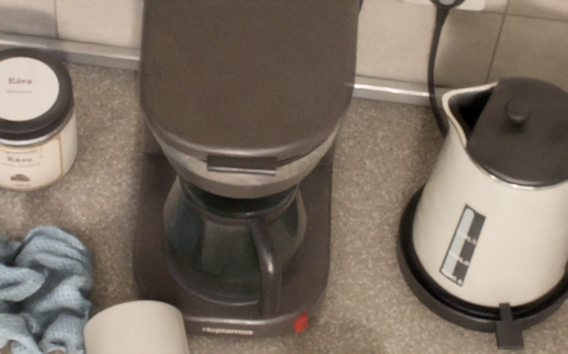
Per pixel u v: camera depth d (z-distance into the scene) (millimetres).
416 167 1739
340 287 1655
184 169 1413
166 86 1377
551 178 1475
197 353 1606
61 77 1647
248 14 1424
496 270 1569
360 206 1708
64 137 1655
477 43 1708
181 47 1401
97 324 1531
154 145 1659
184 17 1418
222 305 1589
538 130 1497
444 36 1704
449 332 1633
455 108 1539
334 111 1373
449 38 1706
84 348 1592
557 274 1612
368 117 1771
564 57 1710
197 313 1582
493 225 1523
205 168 1376
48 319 1609
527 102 1491
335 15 1428
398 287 1658
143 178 1664
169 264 1607
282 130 1359
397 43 1722
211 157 1349
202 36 1408
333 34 1417
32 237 1644
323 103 1376
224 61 1395
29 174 1668
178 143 1352
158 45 1400
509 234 1527
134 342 1506
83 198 1696
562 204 1510
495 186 1488
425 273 1636
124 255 1662
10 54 1659
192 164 1381
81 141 1734
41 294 1628
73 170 1714
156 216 1640
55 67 1654
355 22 1427
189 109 1366
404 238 1666
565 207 1518
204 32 1411
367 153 1745
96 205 1692
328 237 1638
